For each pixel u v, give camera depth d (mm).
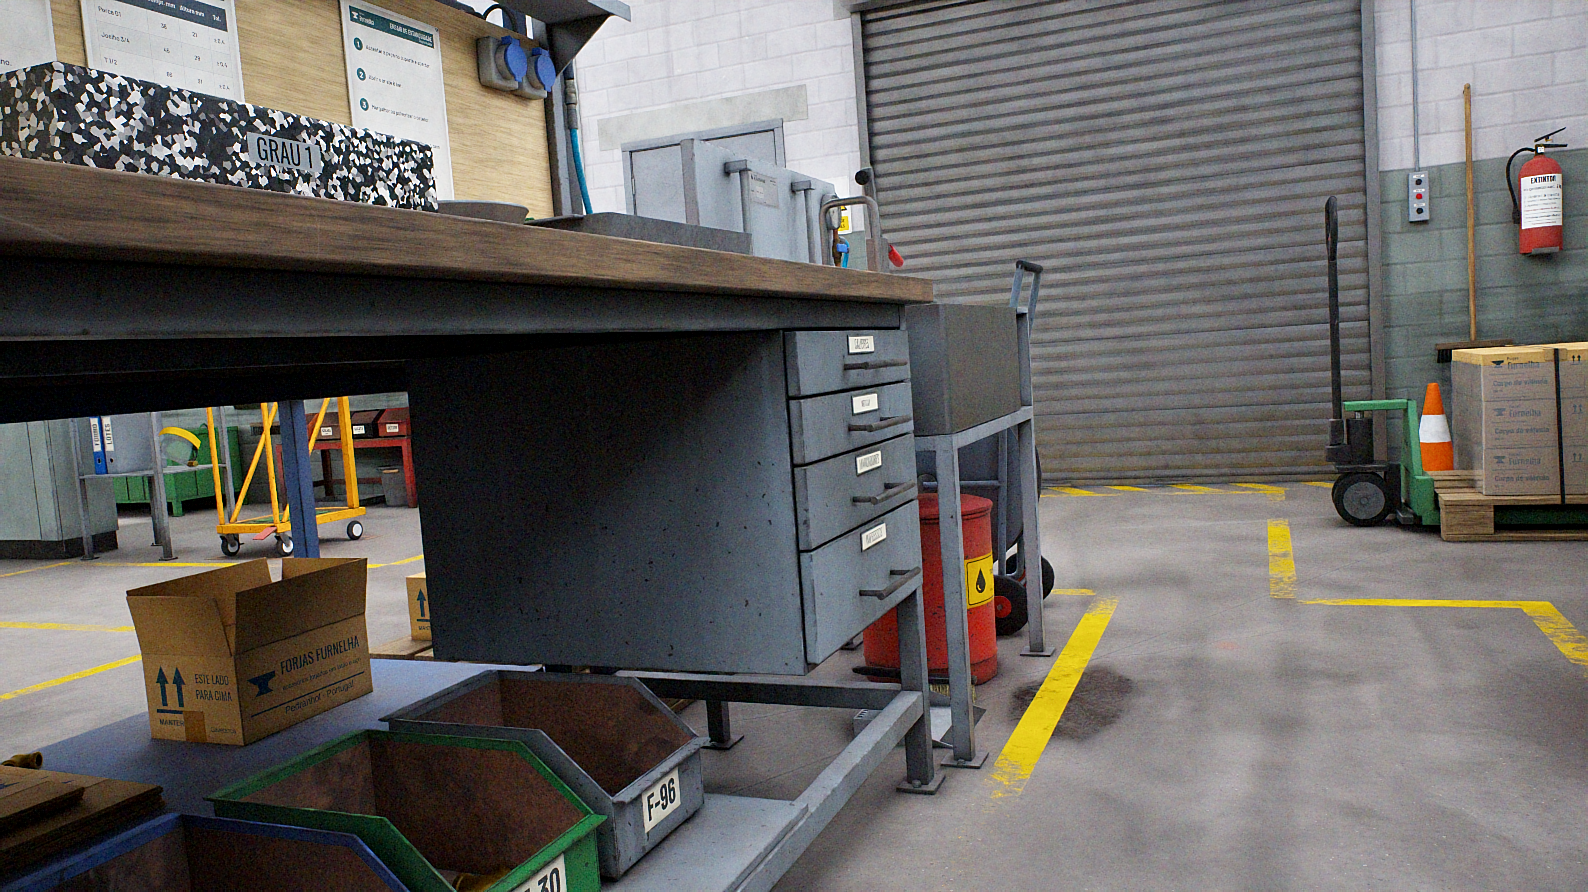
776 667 1526
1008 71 5872
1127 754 2115
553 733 1574
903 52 6078
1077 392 5871
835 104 6271
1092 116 5733
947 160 6030
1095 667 2682
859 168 6257
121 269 617
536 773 1275
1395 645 2687
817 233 2810
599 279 981
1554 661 2483
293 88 1614
